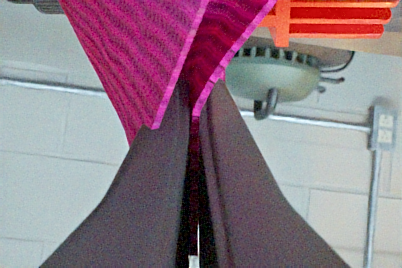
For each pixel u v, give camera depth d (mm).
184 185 75
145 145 76
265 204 66
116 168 1824
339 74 1935
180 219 71
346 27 199
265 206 66
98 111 1836
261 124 1889
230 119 81
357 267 1878
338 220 1886
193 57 93
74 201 1801
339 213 1889
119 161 1832
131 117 84
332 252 60
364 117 1929
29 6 1844
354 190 1906
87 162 1816
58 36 1845
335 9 186
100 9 88
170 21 76
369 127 1900
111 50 87
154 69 78
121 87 86
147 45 79
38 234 1779
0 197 1778
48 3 191
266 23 191
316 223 1877
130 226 63
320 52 1558
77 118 1827
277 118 1878
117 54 85
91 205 1805
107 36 87
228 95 87
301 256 60
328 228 1880
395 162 1926
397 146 1932
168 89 77
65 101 1831
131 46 82
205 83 83
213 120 81
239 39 82
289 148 1891
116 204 66
